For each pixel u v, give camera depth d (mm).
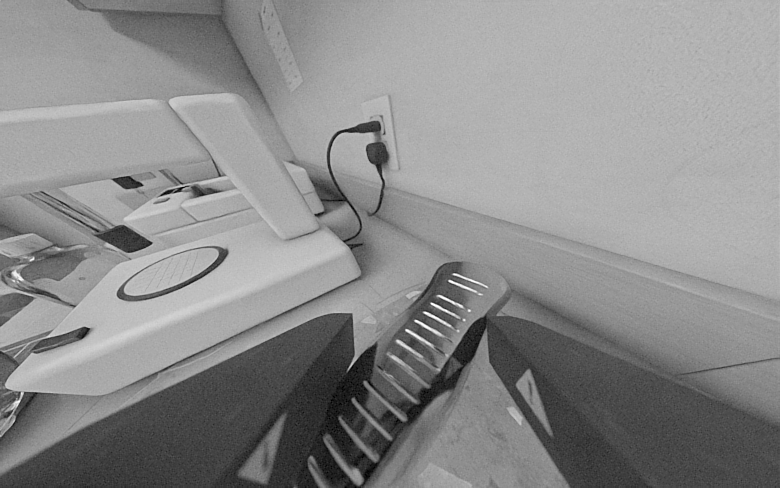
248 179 190
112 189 669
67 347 153
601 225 145
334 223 450
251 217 414
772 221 92
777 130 80
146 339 164
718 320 110
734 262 107
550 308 200
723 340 113
